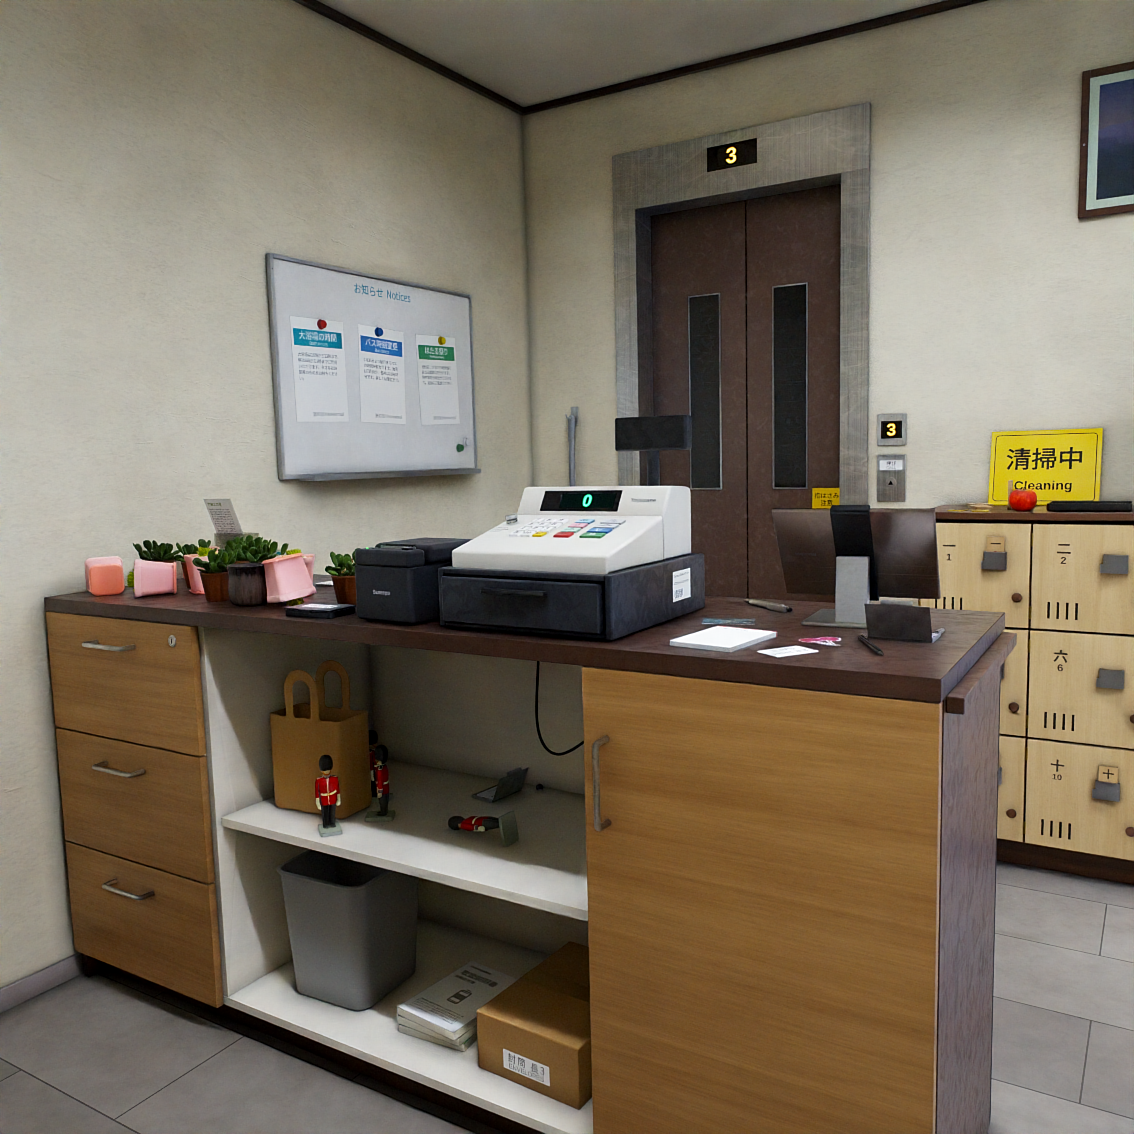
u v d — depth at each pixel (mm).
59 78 2193
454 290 3421
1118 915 2456
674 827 1404
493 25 2998
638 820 1434
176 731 1985
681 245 3576
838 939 1293
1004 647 1504
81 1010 2150
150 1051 1992
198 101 2505
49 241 2187
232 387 2627
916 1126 1264
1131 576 2499
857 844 1265
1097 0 2731
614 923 1476
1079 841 2629
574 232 3671
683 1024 1432
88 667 2123
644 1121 1486
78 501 2267
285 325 2760
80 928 2251
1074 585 2570
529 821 1924
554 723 2091
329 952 1962
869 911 1266
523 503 1796
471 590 1582
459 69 3329
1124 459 2816
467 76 3392
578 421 3750
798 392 3406
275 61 2712
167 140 2432
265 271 2708
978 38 2896
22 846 2183
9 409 2125
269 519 2751
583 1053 1646
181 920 2045
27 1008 2164
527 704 2123
